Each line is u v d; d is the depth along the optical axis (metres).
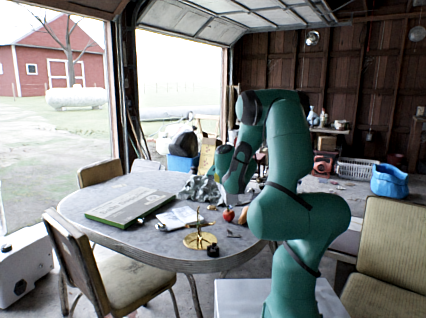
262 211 0.670
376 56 5.358
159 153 6.030
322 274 2.290
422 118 4.760
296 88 6.111
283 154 0.713
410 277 1.462
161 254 1.202
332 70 5.757
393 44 5.201
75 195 1.810
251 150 1.015
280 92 0.839
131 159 3.959
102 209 1.546
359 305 1.347
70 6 2.848
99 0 3.003
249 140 1.009
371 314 1.295
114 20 3.332
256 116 0.805
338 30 5.573
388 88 5.365
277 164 0.719
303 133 0.723
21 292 1.972
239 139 1.029
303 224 0.669
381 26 5.234
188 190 1.810
